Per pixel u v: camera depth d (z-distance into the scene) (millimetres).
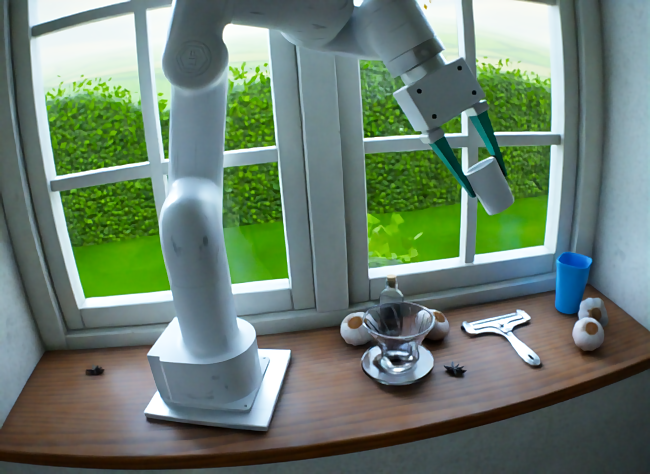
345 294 788
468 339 722
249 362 607
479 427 598
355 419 576
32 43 599
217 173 648
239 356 589
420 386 626
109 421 581
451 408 573
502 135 750
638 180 662
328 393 632
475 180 554
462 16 670
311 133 687
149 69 647
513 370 629
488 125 546
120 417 591
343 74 678
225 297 584
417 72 515
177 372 583
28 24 578
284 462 574
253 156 716
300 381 663
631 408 659
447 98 518
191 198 538
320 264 763
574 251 823
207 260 551
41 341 753
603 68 695
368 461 592
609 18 636
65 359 730
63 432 551
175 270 552
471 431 599
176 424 580
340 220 741
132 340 773
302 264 779
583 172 764
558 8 668
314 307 812
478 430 600
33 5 583
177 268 549
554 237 833
